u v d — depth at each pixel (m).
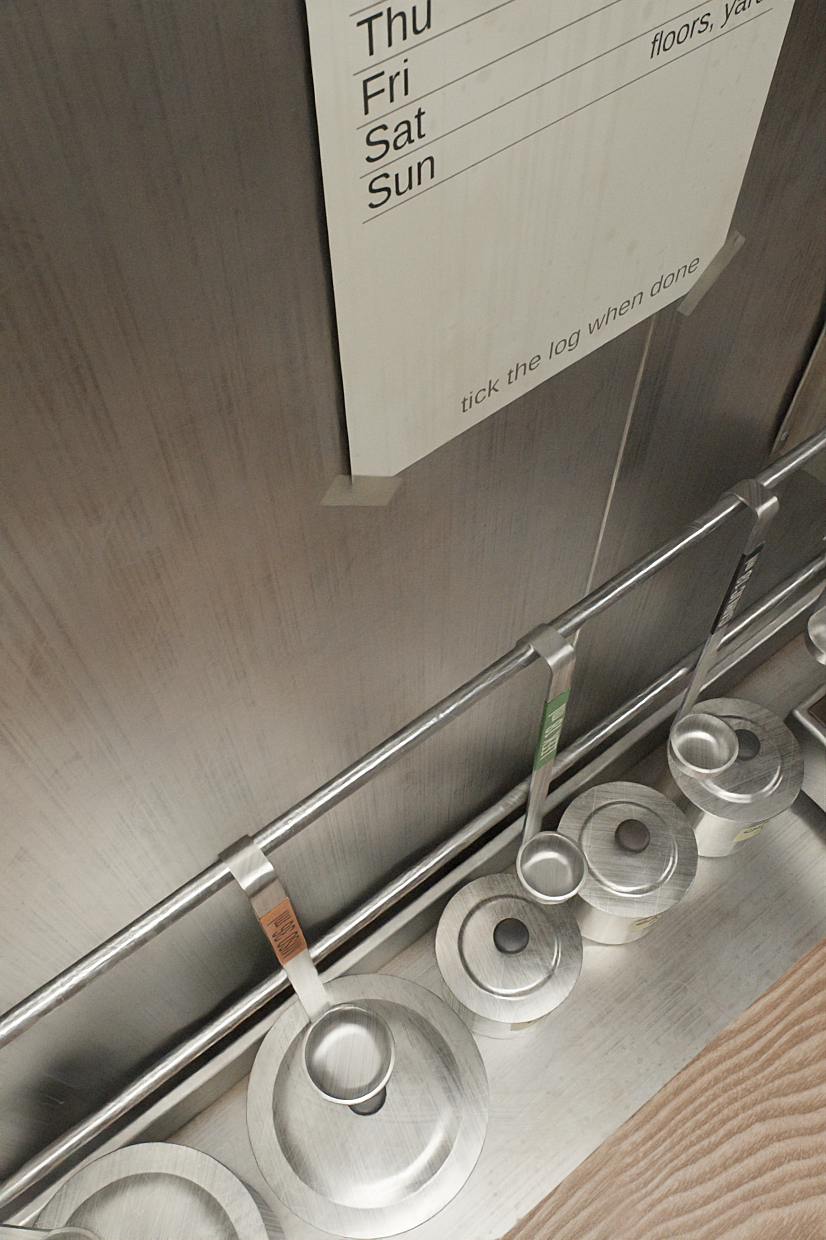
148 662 0.427
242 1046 0.832
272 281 0.325
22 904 0.501
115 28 0.240
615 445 0.568
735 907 0.961
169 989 0.720
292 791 0.616
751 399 0.648
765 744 0.917
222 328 0.325
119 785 0.481
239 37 0.261
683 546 0.485
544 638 0.457
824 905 0.961
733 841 0.944
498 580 0.594
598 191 0.395
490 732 0.778
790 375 0.662
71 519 0.341
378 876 0.853
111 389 0.314
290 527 0.425
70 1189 0.709
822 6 0.409
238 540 0.408
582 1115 0.875
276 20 0.264
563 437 0.523
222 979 0.780
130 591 0.387
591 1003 0.921
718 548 0.822
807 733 0.932
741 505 0.497
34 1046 0.636
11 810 0.438
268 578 0.440
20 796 0.435
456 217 0.354
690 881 0.860
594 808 0.893
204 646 0.445
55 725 0.416
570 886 0.640
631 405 0.545
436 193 0.340
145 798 0.506
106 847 0.516
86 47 0.238
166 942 0.655
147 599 0.397
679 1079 0.887
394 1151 0.713
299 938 0.479
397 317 0.371
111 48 0.242
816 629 0.729
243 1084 0.892
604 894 0.856
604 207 0.404
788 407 0.700
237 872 0.406
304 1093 0.733
